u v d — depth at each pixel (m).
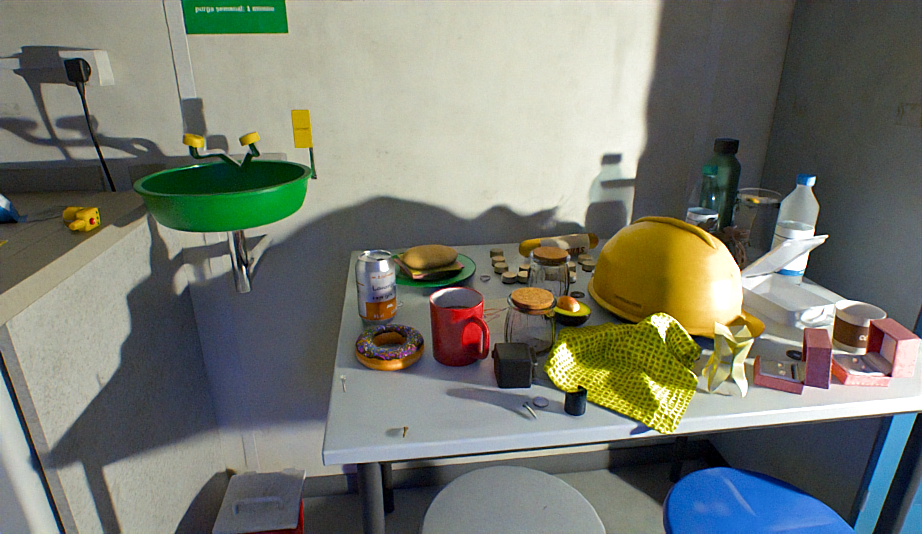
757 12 1.209
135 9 1.062
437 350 0.801
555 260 0.966
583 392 0.686
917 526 1.136
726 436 1.539
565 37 1.179
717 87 1.260
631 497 1.528
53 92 1.097
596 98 1.235
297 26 1.108
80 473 0.804
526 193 1.297
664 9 1.183
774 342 0.860
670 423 0.675
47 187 1.146
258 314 1.325
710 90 1.258
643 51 1.210
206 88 1.129
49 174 1.137
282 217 0.939
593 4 1.162
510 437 0.658
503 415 0.695
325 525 1.445
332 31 1.120
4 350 0.679
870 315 0.836
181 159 1.174
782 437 1.310
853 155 1.070
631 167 1.305
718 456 1.589
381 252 0.930
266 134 1.177
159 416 1.081
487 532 0.868
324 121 1.182
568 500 0.927
